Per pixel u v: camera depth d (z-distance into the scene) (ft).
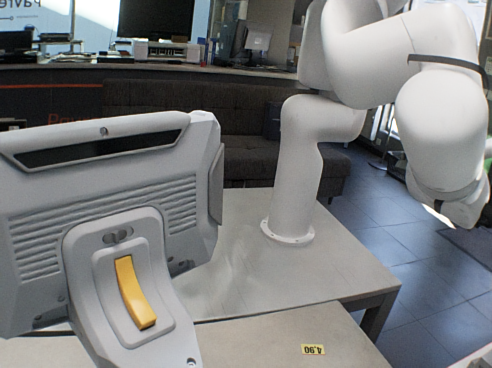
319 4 1.965
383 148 13.782
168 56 9.416
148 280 0.625
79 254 0.532
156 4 13.139
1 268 0.456
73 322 0.590
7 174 0.442
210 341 1.215
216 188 0.751
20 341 1.032
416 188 1.303
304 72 2.142
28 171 0.459
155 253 0.644
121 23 12.980
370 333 2.340
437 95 0.779
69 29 13.111
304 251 2.465
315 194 2.476
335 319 1.389
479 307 5.796
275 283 2.105
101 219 0.560
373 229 8.336
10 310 0.478
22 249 0.473
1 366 0.914
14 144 0.443
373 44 0.913
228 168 7.576
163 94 8.618
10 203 0.446
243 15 11.169
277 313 1.395
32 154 0.462
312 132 2.229
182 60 9.548
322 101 2.246
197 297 1.906
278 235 2.555
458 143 0.739
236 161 7.642
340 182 8.856
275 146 8.906
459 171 0.858
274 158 8.007
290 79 10.385
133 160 0.585
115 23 13.831
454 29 0.802
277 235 2.559
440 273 6.811
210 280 2.058
